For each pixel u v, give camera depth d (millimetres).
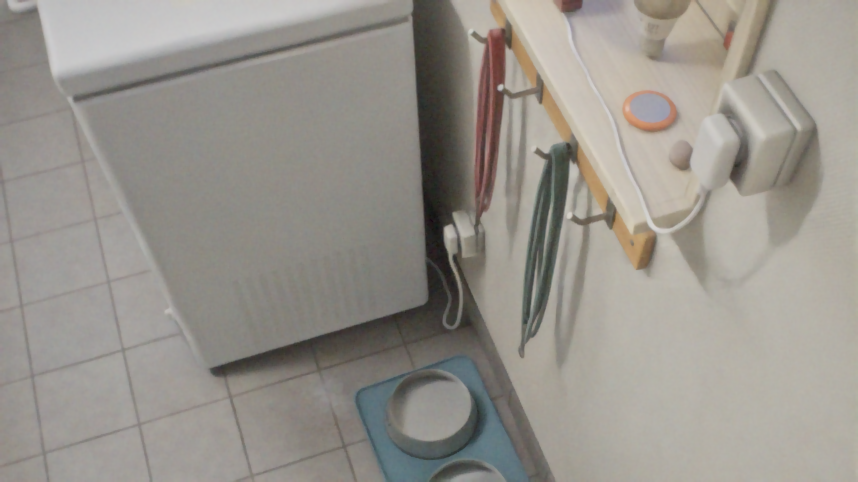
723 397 969
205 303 1788
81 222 2219
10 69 2476
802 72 676
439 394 1975
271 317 1899
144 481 1888
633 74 970
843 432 769
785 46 686
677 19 929
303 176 1594
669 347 1066
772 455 903
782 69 698
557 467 1757
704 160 715
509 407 1971
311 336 2006
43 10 1331
